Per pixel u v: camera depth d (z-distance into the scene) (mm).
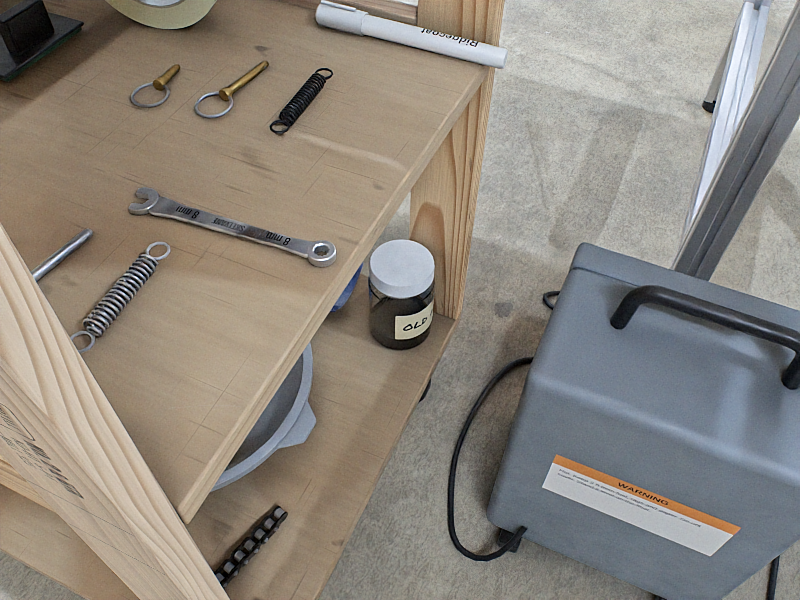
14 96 484
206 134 459
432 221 690
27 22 497
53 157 442
